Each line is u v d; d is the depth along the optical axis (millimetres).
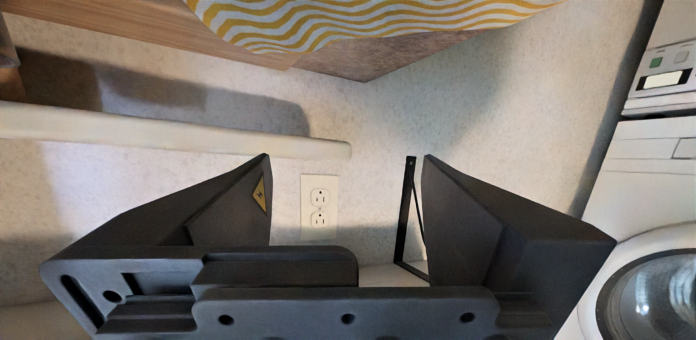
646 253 687
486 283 76
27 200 336
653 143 683
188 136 283
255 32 265
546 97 651
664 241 653
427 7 222
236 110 395
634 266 722
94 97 329
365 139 494
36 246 354
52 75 308
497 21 240
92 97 328
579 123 738
